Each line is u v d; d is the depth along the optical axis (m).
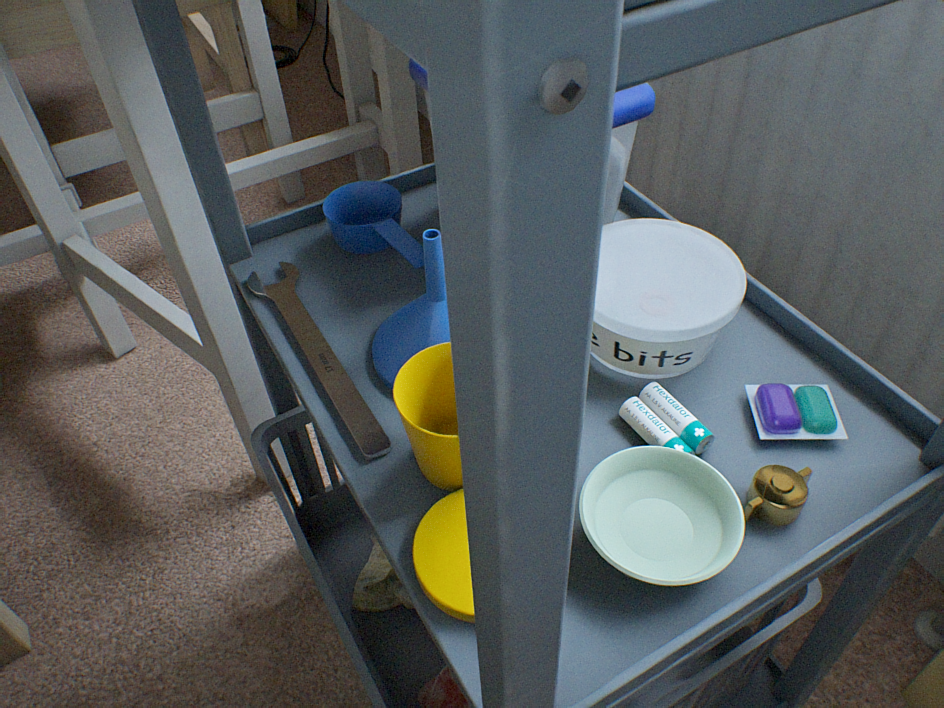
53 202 0.888
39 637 0.777
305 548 0.585
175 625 0.782
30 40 1.008
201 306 0.688
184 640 0.770
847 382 0.457
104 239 1.264
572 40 0.100
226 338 0.729
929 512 0.424
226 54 1.250
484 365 0.142
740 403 0.449
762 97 0.641
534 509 0.176
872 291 0.614
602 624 0.358
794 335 0.485
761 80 0.631
